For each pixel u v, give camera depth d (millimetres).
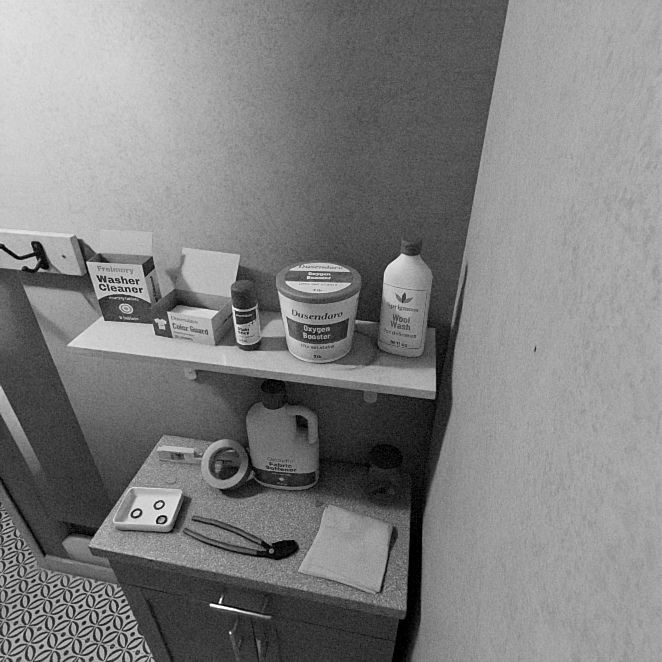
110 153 839
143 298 874
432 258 827
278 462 1028
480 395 516
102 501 1495
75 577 1800
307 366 787
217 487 1039
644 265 190
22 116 834
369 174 769
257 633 1083
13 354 1190
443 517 711
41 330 1122
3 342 1173
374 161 756
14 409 1318
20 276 1041
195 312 890
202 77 738
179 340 855
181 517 1019
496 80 647
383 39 663
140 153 828
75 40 745
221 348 833
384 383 748
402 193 776
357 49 676
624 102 225
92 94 787
